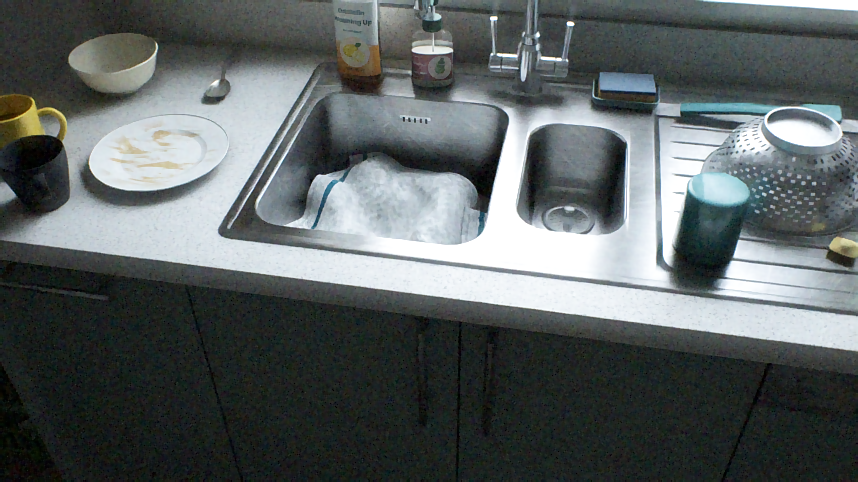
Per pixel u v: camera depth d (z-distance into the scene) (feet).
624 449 3.965
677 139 4.228
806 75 4.473
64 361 4.456
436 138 4.682
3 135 3.912
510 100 4.515
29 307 4.201
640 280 3.391
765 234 3.639
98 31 5.312
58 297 4.097
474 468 4.323
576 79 4.692
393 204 4.481
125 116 4.479
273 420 4.415
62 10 5.264
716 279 3.394
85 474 5.243
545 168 4.478
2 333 4.403
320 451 4.517
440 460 4.339
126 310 4.053
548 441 4.045
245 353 4.083
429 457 4.342
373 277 3.455
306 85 4.674
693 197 3.354
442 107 4.555
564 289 3.378
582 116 4.375
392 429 4.246
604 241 3.592
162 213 3.817
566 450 4.063
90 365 4.430
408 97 4.569
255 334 3.969
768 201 3.808
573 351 3.595
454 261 3.503
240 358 4.118
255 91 4.659
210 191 3.941
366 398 4.120
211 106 4.542
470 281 3.425
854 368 3.150
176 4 4.988
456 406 4.014
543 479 4.261
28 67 5.623
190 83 4.743
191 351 4.163
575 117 4.369
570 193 4.519
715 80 4.598
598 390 3.727
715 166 3.864
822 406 3.493
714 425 3.721
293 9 4.848
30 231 3.734
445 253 3.551
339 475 4.637
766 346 3.169
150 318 4.056
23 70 5.649
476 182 4.803
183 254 3.592
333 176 4.665
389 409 4.140
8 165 3.803
